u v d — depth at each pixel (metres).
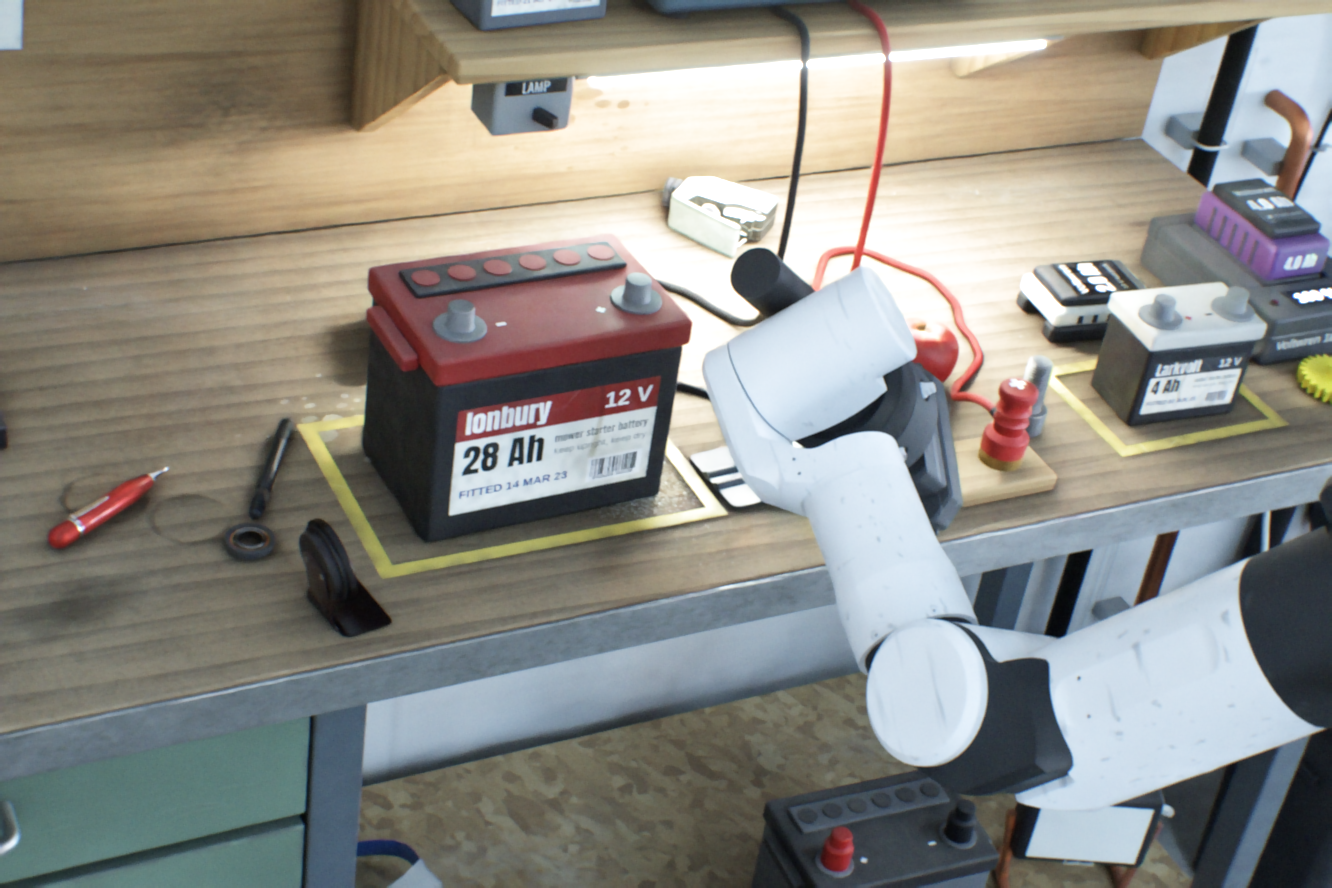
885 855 2.036
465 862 2.166
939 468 1.428
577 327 1.471
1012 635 1.154
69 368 1.620
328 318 1.727
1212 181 2.349
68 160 1.700
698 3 1.626
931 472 1.409
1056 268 1.875
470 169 1.876
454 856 2.171
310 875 1.559
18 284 1.705
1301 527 2.817
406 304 1.465
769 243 1.931
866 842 2.046
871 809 2.077
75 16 1.633
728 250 1.894
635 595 1.491
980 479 1.640
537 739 2.382
